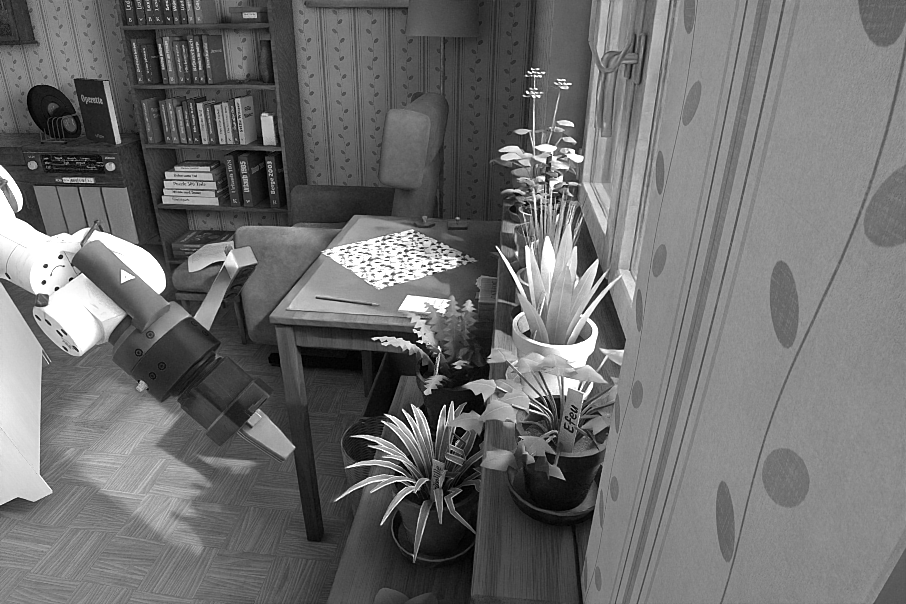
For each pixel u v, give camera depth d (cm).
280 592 142.4
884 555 12.0
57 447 188.0
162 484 174.8
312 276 144.0
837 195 14.9
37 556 148.1
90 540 154.1
